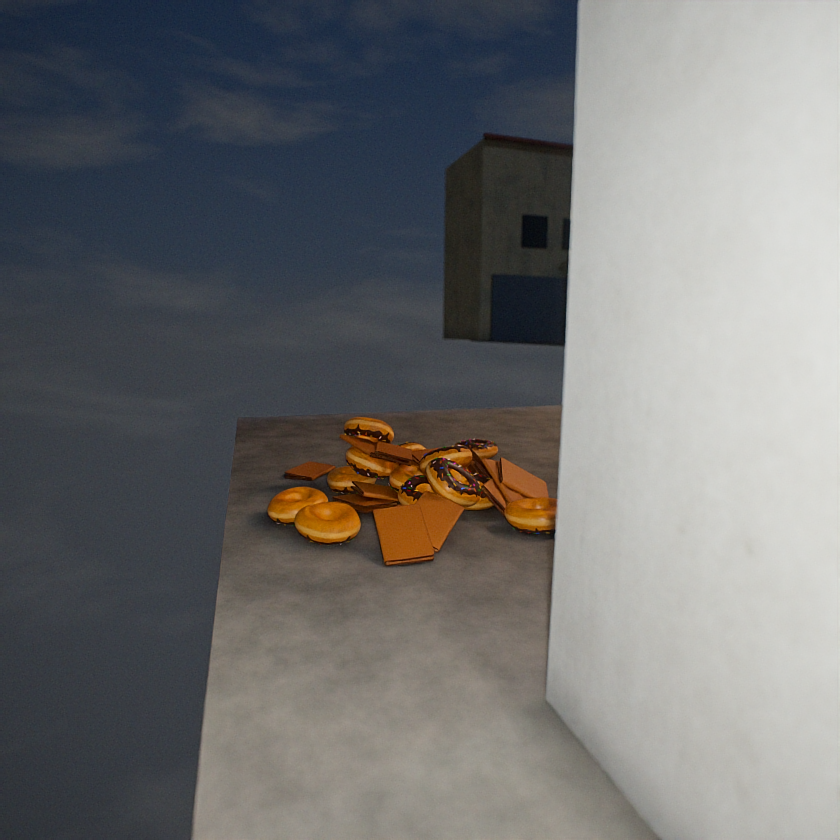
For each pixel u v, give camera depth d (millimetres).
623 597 347
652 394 316
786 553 236
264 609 592
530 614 587
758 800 250
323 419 1882
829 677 217
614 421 350
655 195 305
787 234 229
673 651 305
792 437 232
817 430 220
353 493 1026
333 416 1949
